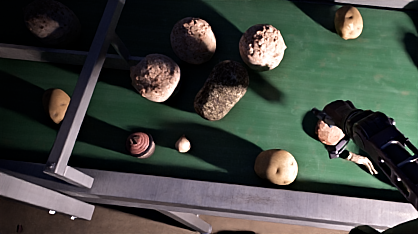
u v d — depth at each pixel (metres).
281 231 1.577
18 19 0.967
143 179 0.753
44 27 0.833
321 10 0.993
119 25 0.964
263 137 0.847
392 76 0.916
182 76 0.907
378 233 0.154
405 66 0.927
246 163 0.822
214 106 0.797
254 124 0.859
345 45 0.950
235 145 0.839
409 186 0.528
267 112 0.872
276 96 0.889
